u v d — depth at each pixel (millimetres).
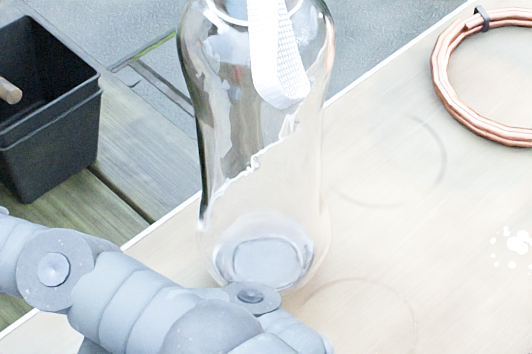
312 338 260
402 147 714
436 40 763
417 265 658
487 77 759
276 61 436
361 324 630
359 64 1946
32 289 230
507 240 676
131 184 1368
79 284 228
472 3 804
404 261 659
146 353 223
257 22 444
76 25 1940
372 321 632
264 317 263
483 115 737
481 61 768
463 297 648
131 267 230
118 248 245
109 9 1972
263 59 440
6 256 234
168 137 1419
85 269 229
